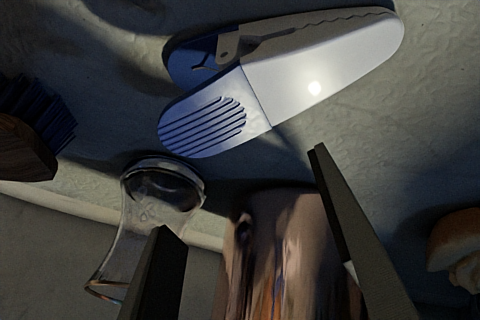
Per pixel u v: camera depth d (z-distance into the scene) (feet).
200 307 1.225
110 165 0.884
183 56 0.546
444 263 0.865
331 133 0.671
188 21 0.508
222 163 0.809
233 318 0.690
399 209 0.877
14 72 0.641
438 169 0.720
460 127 0.610
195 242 1.281
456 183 0.752
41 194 1.104
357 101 0.594
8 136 0.592
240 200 0.863
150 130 0.739
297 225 0.750
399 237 1.011
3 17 0.530
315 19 0.450
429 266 0.909
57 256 1.133
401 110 0.597
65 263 1.133
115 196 1.032
